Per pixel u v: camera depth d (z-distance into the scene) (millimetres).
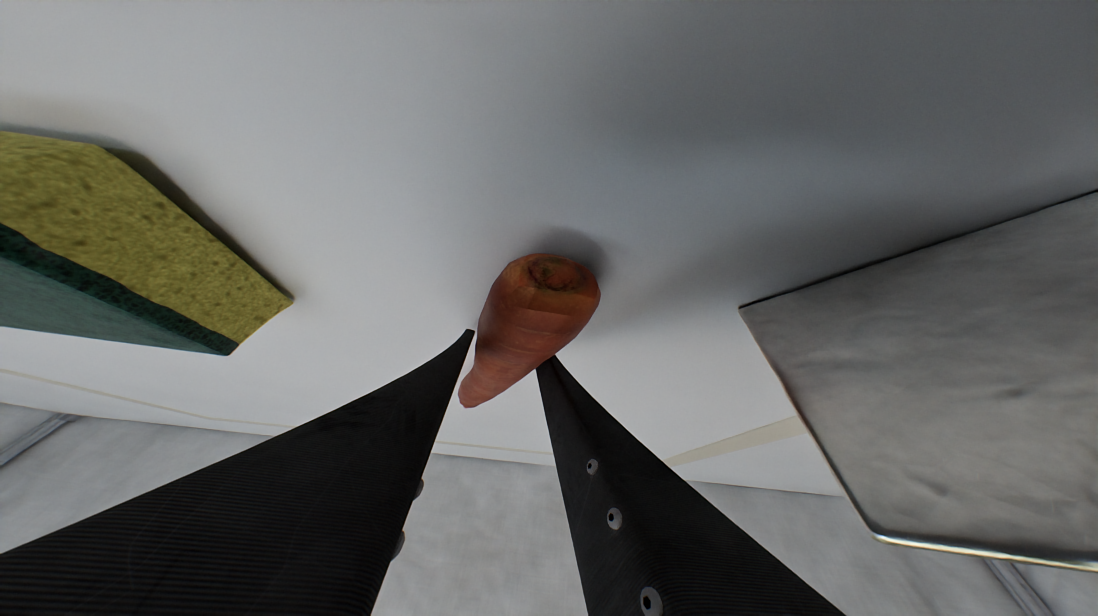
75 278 58
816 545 498
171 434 657
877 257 67
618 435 60
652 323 101
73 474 594
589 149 53
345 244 82
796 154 50
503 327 66
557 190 61
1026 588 439
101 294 62
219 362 194
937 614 435
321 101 51
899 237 62
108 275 62
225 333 88
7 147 51
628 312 96
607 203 62
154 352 189
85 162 56
